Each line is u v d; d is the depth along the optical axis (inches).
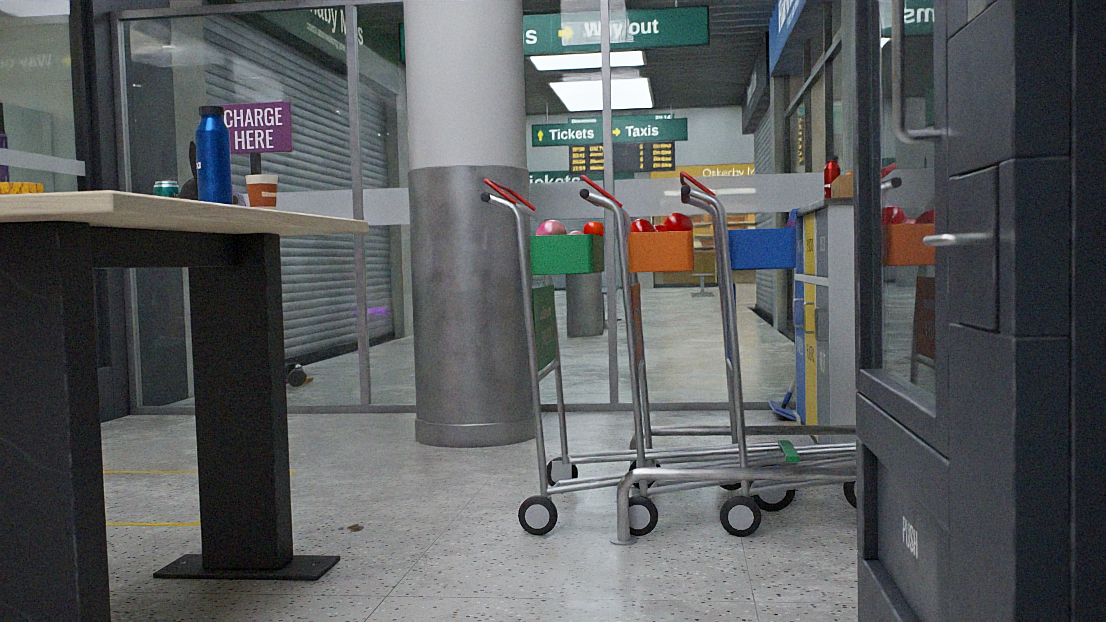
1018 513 35.74
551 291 134.51
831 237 144.61
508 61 176.49
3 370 70.27
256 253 103.66
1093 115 34.63
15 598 71.21
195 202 72.48
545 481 118.60
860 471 67.00
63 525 70.42
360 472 157.29
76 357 70.94
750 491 115.80
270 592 100.04
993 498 37.99
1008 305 35.78
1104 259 34.87
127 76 229.31
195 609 95.61
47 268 69.40
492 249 175.21
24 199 62.55
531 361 117.89
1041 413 35.44
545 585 99.89
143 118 235.80
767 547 110.85
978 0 38.63
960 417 42.33
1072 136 34.81
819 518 122.44
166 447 184.46
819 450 128.51
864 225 66.26
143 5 236.79
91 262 72.97
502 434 177.10
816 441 168.72
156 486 151.06
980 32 38.45
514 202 119.98
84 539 71.46
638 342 126.65
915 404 50.77
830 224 144.52
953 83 42.38
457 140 173.49
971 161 39.99
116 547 118.00
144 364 234.09
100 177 218.49
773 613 90.34
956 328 42.68
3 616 71.42
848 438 146.02
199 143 82.65
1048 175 34.93
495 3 174.17
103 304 220.18
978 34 38.72
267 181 94.21
